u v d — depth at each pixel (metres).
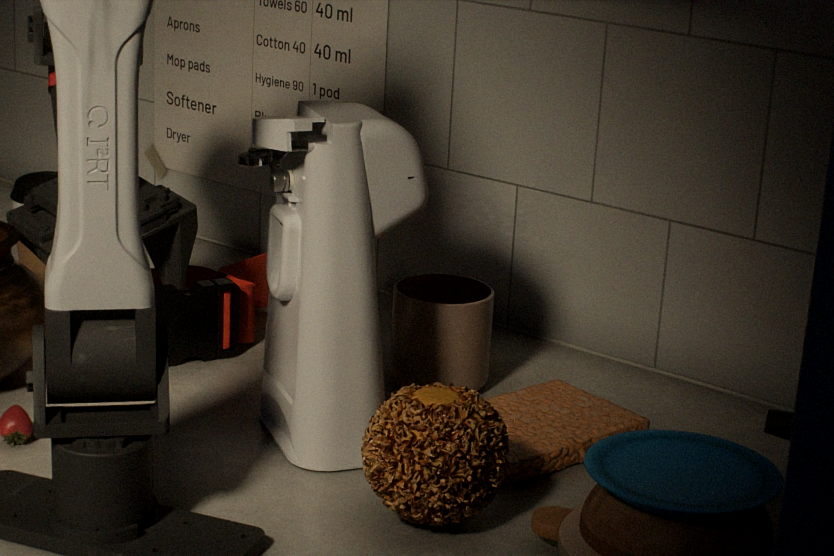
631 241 1.297
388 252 1.460
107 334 0.938
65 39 0.884
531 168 1.342
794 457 0.619
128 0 0.884
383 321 1.395
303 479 1.076
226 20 1.518
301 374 1.075
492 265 1.390
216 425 1.156
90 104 0.895
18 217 1.227
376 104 1.429
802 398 0.612
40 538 0.956
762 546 0.942
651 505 0.914
